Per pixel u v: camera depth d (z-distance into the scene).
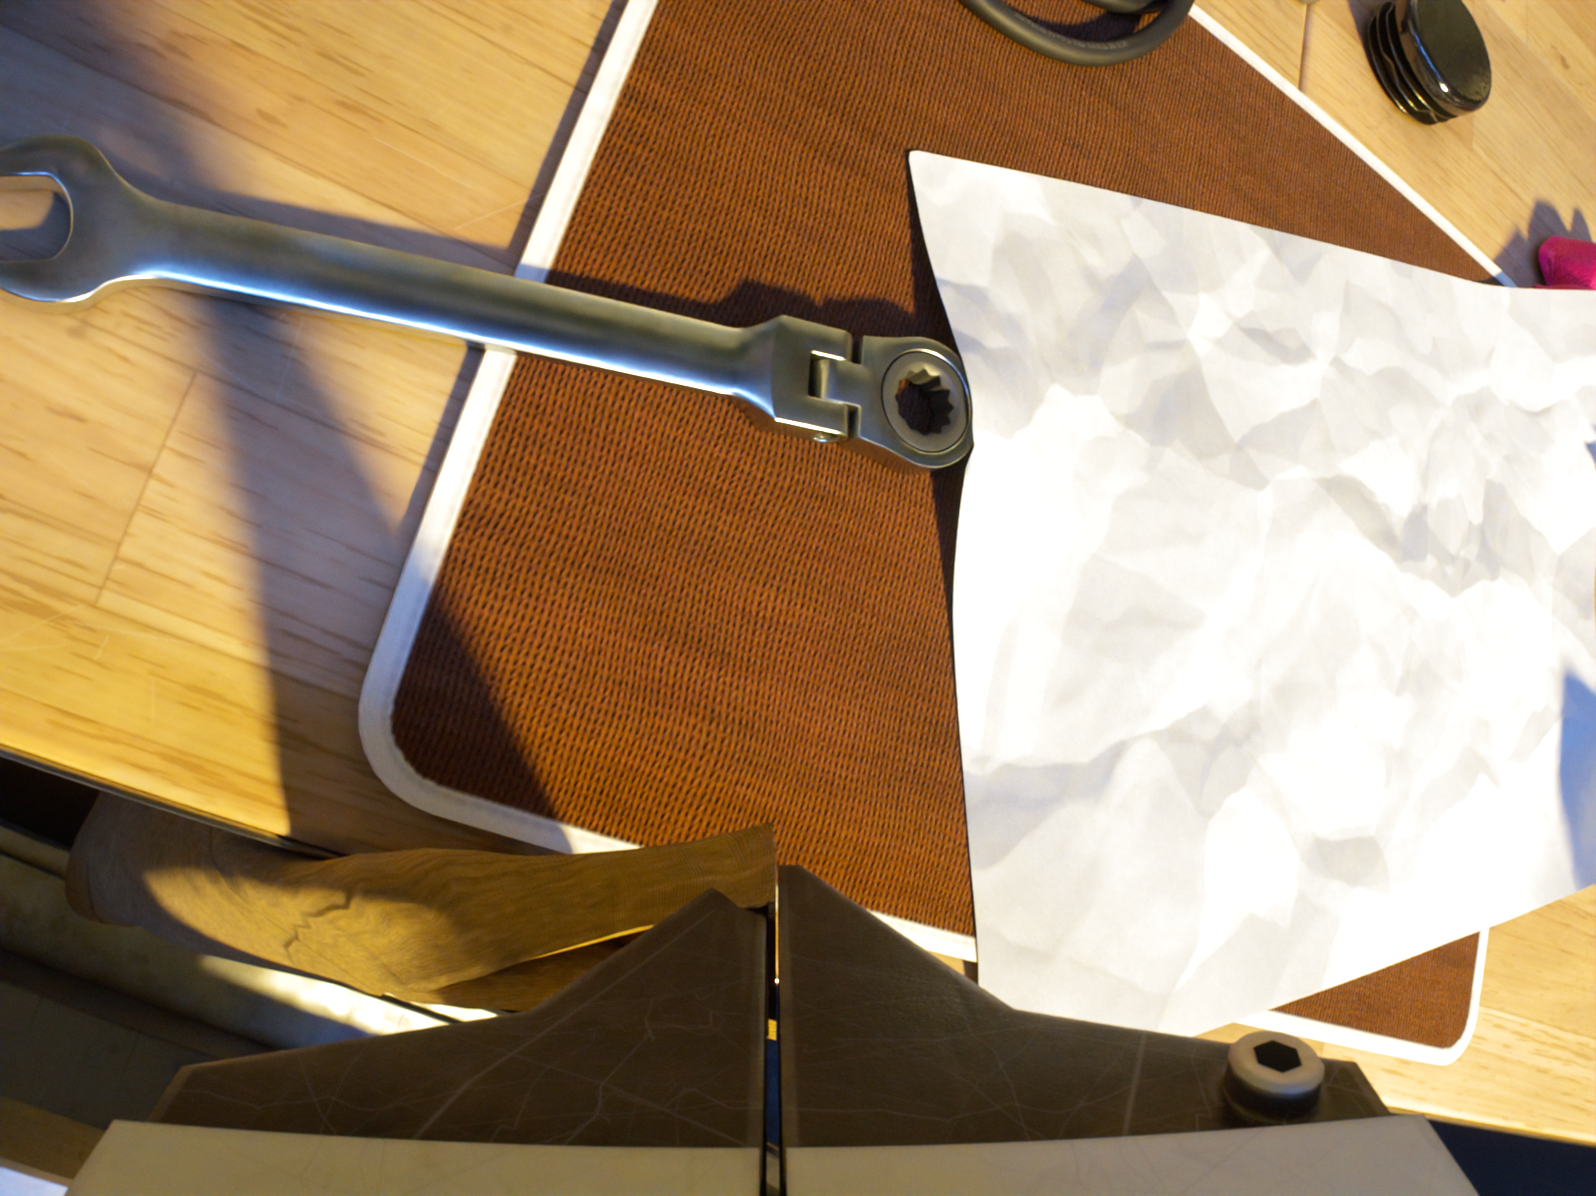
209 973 0.815
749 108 0.246
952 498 0.259
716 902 0.111
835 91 0.258
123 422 0.181
